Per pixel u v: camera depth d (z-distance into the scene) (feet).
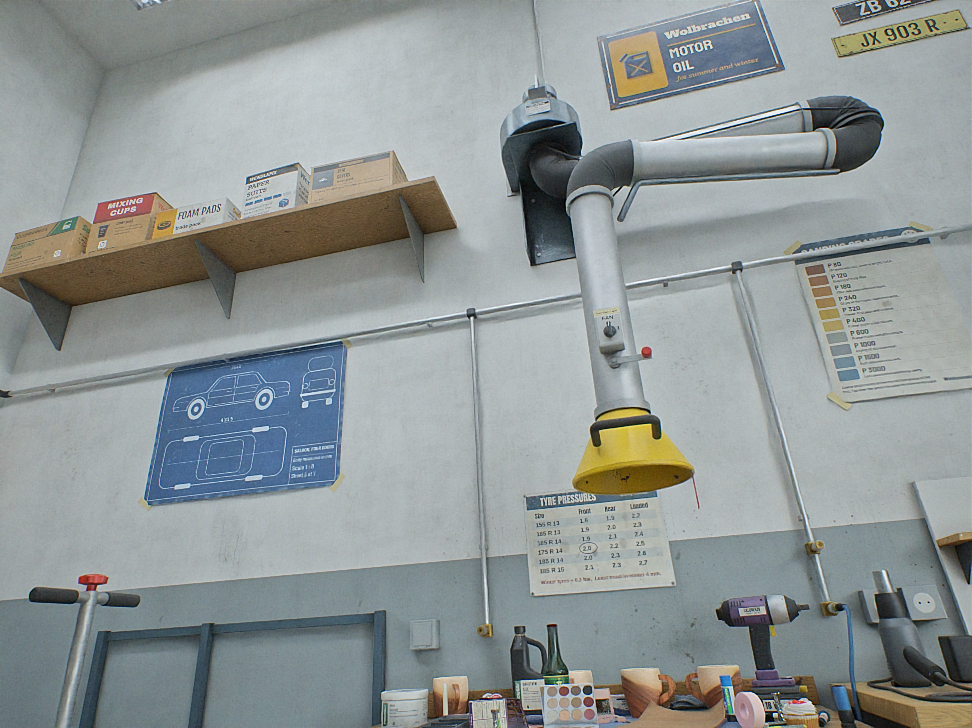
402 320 7.894
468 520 6.619
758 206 7.275
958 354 6.046
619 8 9.202
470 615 6.217
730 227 7.255
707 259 7.162
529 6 9.725
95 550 7.649
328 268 8.564
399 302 8.021
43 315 9.036
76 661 4.275
